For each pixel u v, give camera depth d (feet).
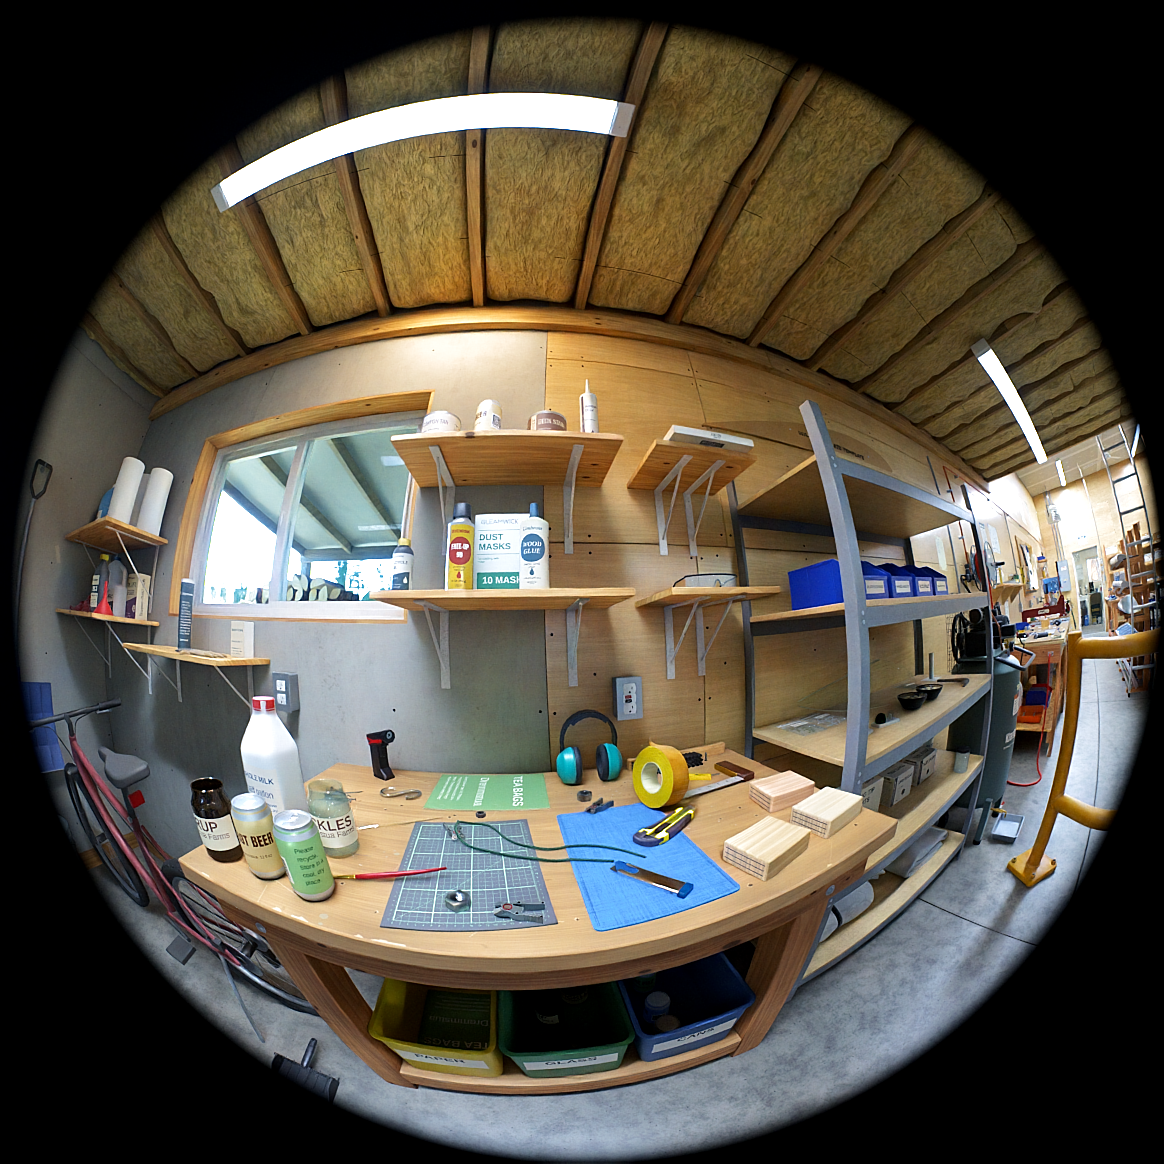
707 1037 0.886
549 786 2.417
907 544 4.091
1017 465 4.549
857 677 1.830
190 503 2.425
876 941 1.510
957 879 1.570
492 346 3.354
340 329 2.935
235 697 2.257
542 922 0.908
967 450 5.023
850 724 1.832
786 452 3.830
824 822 1.226
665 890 1.073
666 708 3.044
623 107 0.735
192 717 2.032
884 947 1.347
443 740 2.666
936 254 1.160
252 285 1.602
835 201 1.265
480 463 2.657
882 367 3.654
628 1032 0.914
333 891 0.830
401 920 0.791
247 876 0.641
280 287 1.914
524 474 2.922
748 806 1.776
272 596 2.816
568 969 0.811
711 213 1.989
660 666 3.096
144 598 1.900
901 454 4.604
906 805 2.244
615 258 2.731
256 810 0.803
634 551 3.224
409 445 2.240
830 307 2.876
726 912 0.883
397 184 1.324
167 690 1.960
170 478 2.099
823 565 2.569
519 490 3.127
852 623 1.912
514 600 2.293
